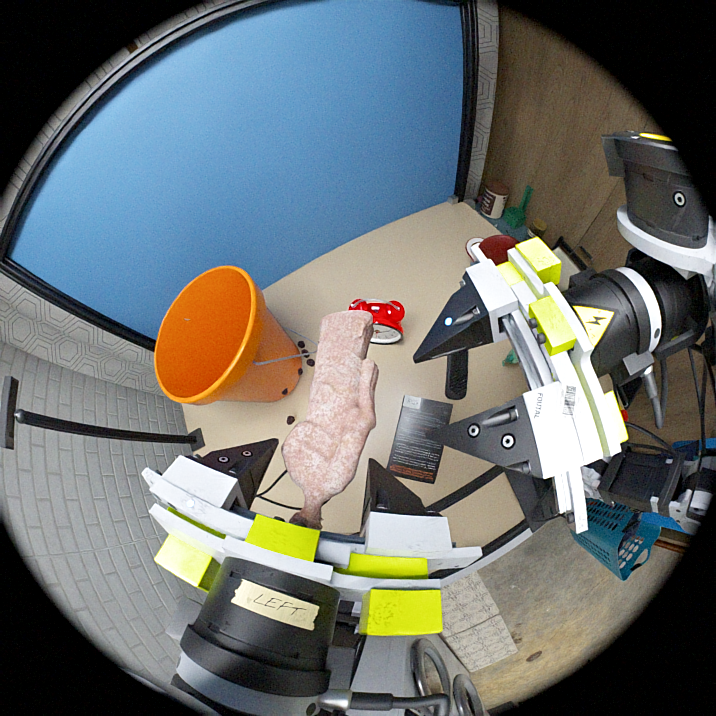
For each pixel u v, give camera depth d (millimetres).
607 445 55
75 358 584
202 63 104
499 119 550
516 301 111
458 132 412
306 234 583
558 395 79
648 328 51
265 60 150
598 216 462
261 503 489
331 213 555
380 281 609
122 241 302
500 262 433
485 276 130
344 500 460
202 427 587
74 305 290
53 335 436
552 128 373
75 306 293
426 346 158
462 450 111
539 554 837
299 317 625
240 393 375
